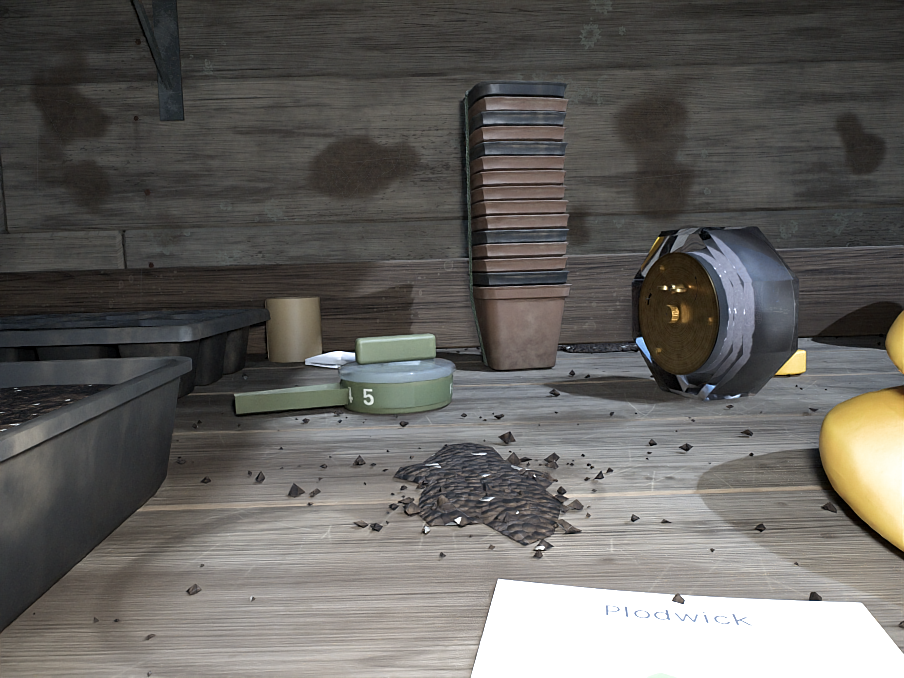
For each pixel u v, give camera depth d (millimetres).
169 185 696
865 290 677
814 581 172
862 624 148
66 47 682
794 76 689
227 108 689
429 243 703
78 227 700
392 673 139
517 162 502
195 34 681
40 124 690
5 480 146
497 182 502
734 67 688
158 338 416
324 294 675
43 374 263
